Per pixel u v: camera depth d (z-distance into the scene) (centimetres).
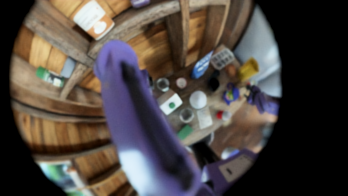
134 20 17.8
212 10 23.5
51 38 8.0
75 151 36.8
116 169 53.7
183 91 51.5
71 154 26.1
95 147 62.5
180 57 47.3
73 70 23.2
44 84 18.7
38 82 14.2
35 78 12.1
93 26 15.6
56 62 23.5
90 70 42.7
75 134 51.8
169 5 15.5
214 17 26.6
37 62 12.4
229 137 55.9
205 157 33.1
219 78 42.2
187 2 14.4
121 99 6.3
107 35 18.7
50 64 21.0
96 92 64.6
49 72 18.9
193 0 13.5
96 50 21.0
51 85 24.1
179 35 31.3
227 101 33.4
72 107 56.3
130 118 5.2
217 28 31.1
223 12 16.8
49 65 20.8
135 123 5.1
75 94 41.7
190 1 14.0
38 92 13.6
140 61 56.2
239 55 63.1
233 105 30.8
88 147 55.2
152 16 18.2
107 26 18.4
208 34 44.3
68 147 32.8
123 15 21.2
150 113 6.8
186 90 50.9
